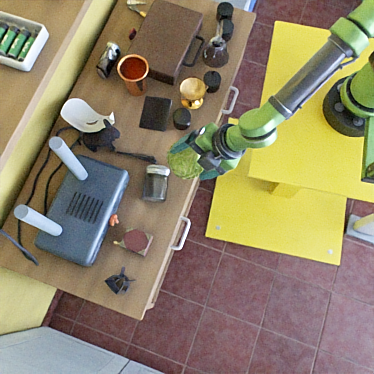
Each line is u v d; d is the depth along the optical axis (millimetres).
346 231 1725
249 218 1737
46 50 580
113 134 916
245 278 1673
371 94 890
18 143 927
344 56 576
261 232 1719
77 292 919
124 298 916
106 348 1588
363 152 932
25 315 1350
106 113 1056
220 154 706
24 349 1103
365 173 898
